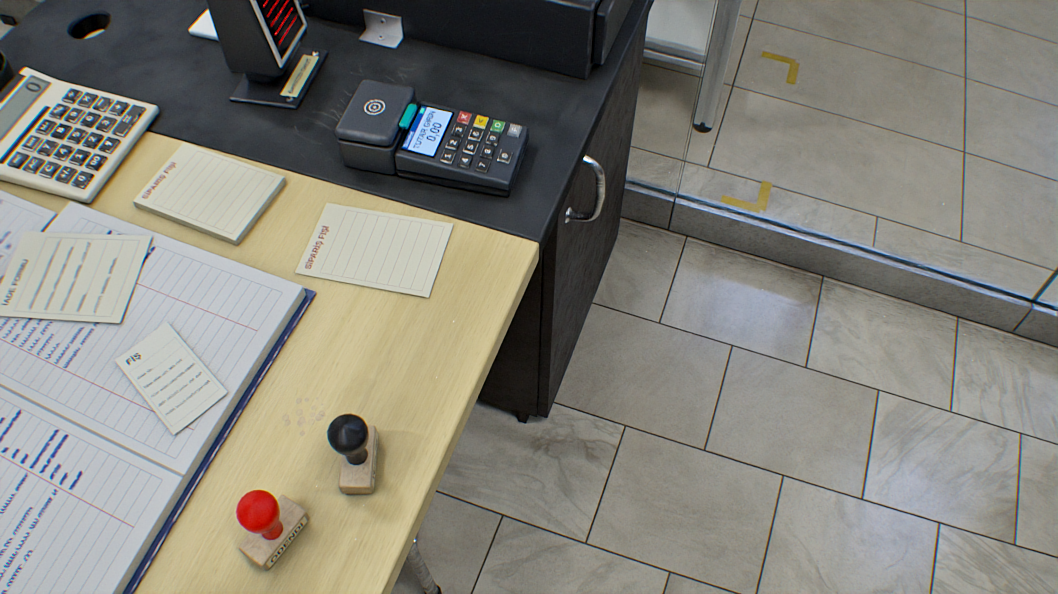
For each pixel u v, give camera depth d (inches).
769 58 82.72
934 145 76.16
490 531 55.03
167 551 24.39
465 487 56.79
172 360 27.39
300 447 26.49
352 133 31.61
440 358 28.44
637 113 77.70
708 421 59.75
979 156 75.55
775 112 78.14
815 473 57.41
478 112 35.25
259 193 32.15
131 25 39.00
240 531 24.84
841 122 77.58
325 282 30.19
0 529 23.82
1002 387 61.26
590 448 58.53
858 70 82.07
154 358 27.42
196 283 29.25
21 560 23.30
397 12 36.98
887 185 73.06
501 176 31.85
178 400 26.54
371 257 30.80
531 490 56.72
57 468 25.07
